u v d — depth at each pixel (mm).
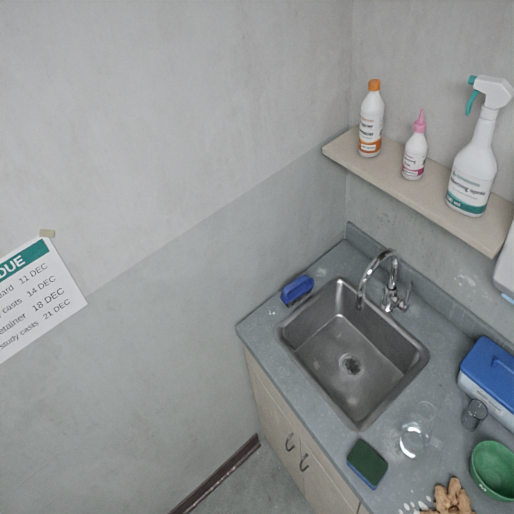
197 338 1250
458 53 819
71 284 869
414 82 952
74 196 784
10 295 788
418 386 1076
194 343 1252
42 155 708
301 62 988
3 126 644
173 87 807
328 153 1112
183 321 1169
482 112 727
